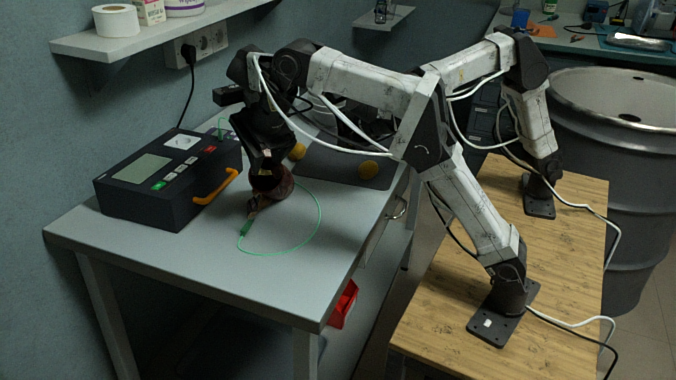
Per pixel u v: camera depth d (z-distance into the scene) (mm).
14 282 1009
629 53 2090
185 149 1158
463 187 776
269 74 795
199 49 1342
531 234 1094
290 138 913
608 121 1583
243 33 1605
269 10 1624
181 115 1332
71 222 1051
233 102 897
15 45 894
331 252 993
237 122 897
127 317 1383
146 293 1440
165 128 1345
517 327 862
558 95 1736
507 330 842
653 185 1638
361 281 1793
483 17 2934
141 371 1510
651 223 1730
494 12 2897
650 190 1650
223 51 1521
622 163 1626
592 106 1727
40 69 952
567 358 809
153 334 1524
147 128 1277
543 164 1127
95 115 1105
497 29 970
